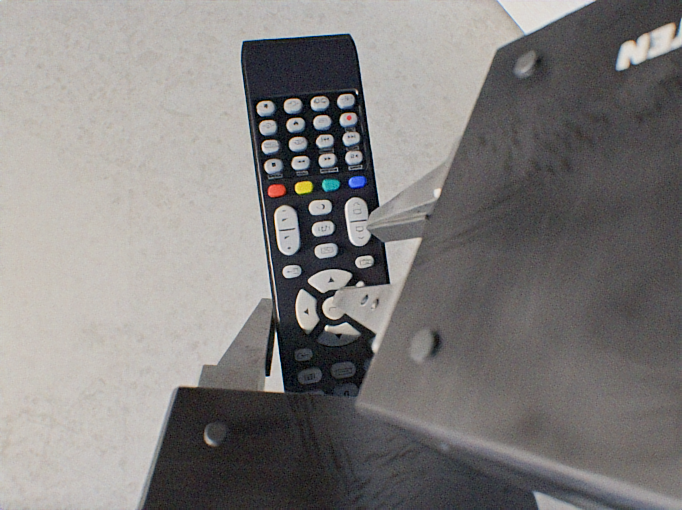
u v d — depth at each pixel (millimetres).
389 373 102
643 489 58
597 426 65
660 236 72
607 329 71
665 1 95
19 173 263
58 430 241
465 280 99
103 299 257
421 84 317
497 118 119
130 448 245
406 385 97
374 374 106
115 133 277
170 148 280
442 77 321
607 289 74
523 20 327
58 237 260
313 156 203
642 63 92
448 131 313
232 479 129
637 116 86
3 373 242
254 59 202
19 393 242
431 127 312
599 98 96
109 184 270
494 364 83
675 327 64
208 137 286
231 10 305
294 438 140
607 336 71
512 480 109
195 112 287
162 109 284
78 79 280
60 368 247
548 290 82
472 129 125
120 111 280
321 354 198
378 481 133
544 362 76
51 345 248
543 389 74
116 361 252
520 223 95
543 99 109
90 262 260
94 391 247
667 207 73
